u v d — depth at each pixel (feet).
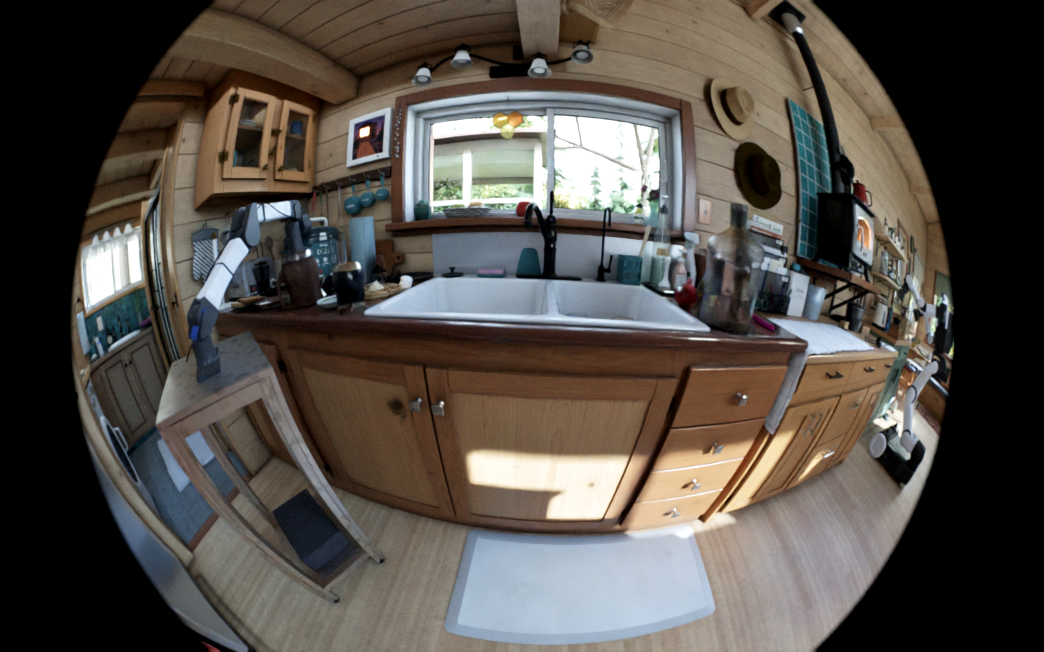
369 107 2.858
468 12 1.623
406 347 2.011
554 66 2.472
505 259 3.546
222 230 2.265
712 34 1.591
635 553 2.348
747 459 2.100
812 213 2.331
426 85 2.489
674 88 2.311
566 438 2.099
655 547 2.361
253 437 2.974
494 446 2.218
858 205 1.214
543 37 1.860
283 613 0.926
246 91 1.224
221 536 1.348
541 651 1.282
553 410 2.008
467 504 2.601
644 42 2.052
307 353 2.119
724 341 1.528
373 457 2.551
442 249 3.587
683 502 2.324
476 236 3.476
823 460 1.916
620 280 3.126
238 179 1.834
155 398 2.200
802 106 1.565
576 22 1.781
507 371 1.956
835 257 1.979
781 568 1.170
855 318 1.947
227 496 2.057
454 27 1.907
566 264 3.476
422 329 1.752
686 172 2.742
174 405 0.615
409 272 3.649
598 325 1.712
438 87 2.677
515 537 2.780
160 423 0.448
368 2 1.034
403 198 3.354
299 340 2.163
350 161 3.136
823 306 2.926
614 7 1.273
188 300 1.794
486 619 1.666
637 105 2.621
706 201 2.862
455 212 3.282
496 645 1.364
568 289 3.129
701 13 1.392
